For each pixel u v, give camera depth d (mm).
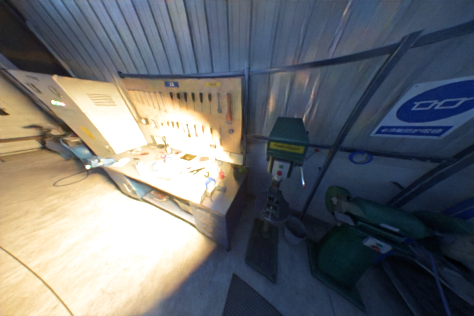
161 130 1965
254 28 1035
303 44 958
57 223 1924
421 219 877
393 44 745
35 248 1701
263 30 1016
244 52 1131
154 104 1728
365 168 1165
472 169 984
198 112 1458
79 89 1665
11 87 3573
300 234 1518
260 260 1345
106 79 2193
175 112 1628
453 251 794
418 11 789
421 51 829
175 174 1456
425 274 1445
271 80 1138
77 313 1243
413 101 801
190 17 1207
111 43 1751
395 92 903
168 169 1546
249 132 1499
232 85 1128
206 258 1401
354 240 997
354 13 840
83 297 1304
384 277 1377
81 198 2265
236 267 1334
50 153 3727
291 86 1088
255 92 1245
